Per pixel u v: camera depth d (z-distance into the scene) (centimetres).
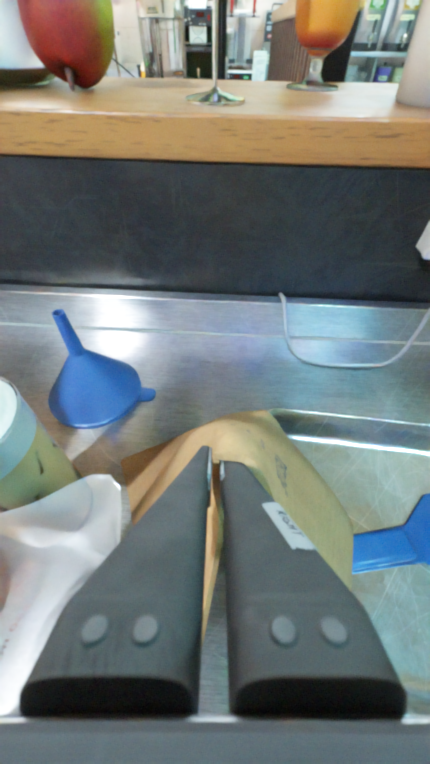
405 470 31.7
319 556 6.5
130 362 42.0
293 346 44.6
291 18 73.7
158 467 30.4
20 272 42.7
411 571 25.7
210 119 29.1
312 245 37.4
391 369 41.8
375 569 25.4
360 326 43.6
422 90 31.5
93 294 42.2
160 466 30.3
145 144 30.9
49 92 35.9
